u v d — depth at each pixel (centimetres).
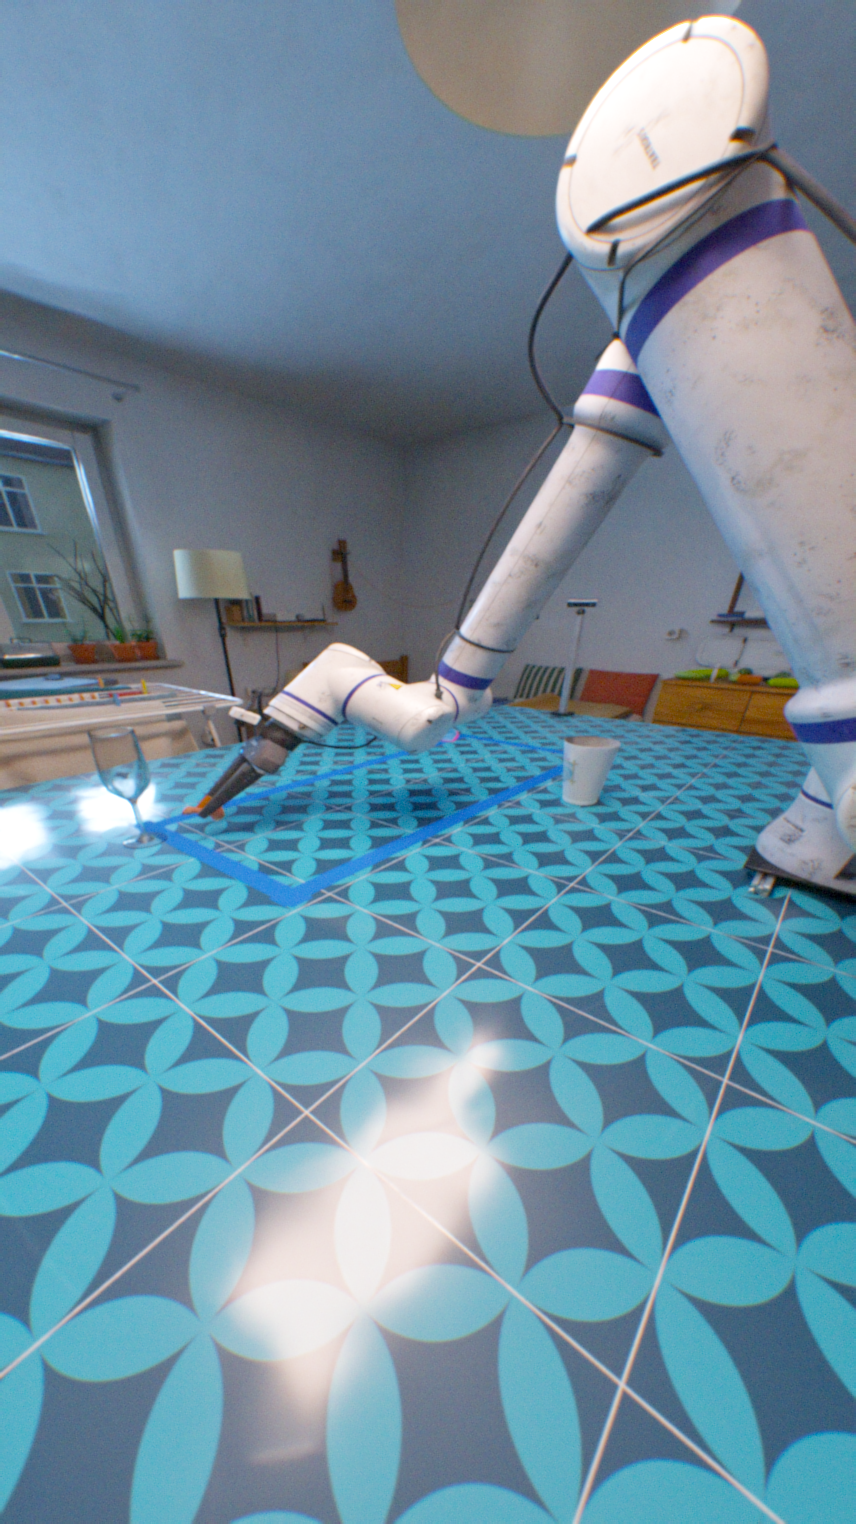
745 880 64.7
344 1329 23.8
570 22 58.5
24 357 184.2
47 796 91.5
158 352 212.0
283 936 52.7
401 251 151.5
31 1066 37.4
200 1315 24.3
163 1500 19.2
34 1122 33.3
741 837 77.2
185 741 141.4
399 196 131.5
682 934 53.6
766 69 28.3
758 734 225.1
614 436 51.9
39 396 202.1
